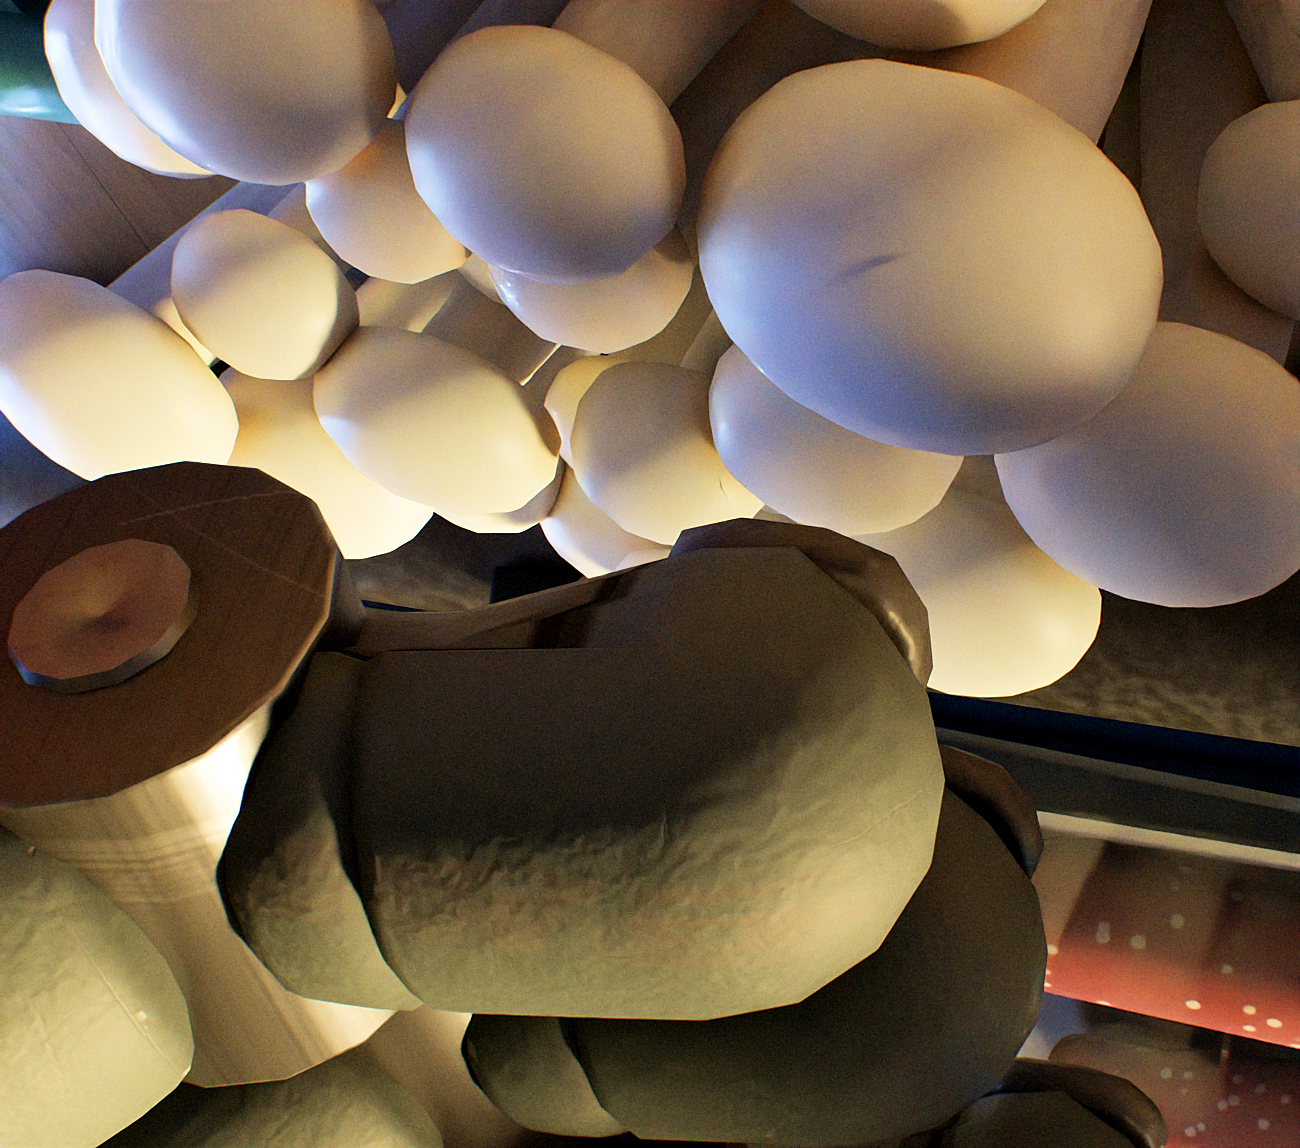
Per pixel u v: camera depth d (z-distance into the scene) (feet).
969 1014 0.231
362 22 0.267
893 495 0.329
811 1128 0.237
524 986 0.185
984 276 0.257
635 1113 0.241
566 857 0.176
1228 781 0.592
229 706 0.179
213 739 0.176
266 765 0.181
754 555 0.196
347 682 0.184
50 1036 0.174
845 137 0.257
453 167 0.269
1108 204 0.261
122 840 0.176
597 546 0.475
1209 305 0.354
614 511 0.368
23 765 0.175
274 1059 0.205
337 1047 0.209
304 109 0.269
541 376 0.476
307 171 0.283
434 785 0.178
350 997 0.192
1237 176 0.328
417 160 0.275
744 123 0.272
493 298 0.360
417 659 0.183
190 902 0.184
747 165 0.268
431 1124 0.252
